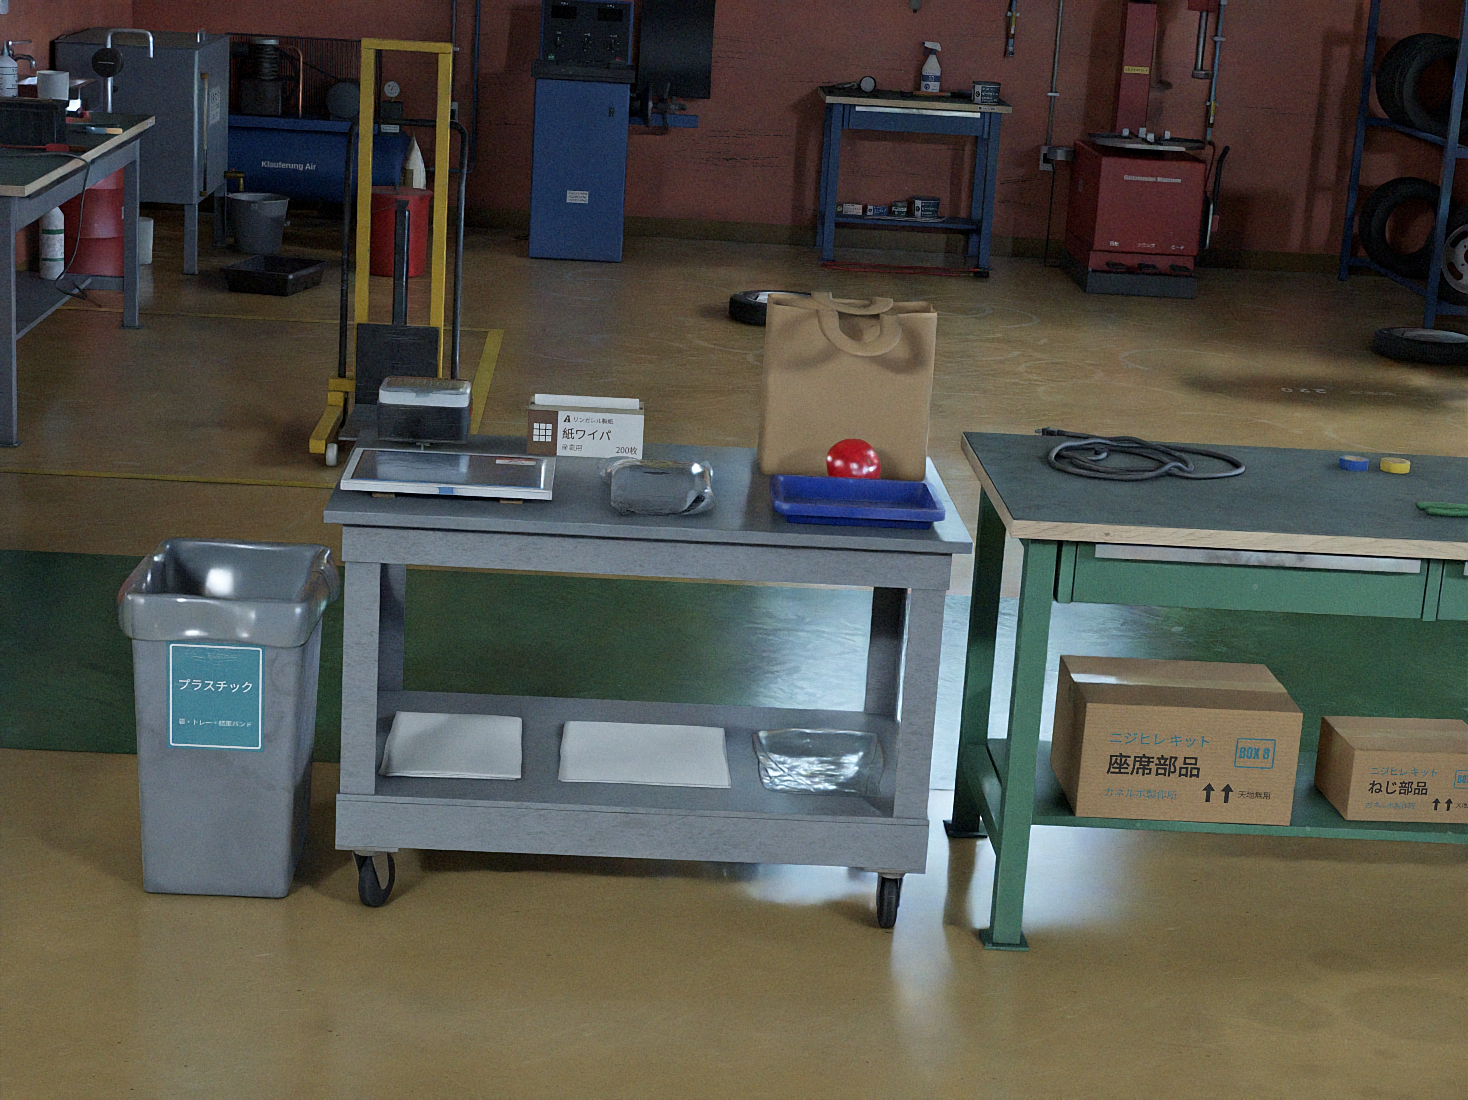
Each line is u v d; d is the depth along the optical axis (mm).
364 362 8354
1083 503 4562
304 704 4706
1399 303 12572
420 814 4572
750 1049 4213
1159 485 4736
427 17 12918
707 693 6003
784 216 13236
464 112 13043
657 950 4573
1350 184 13073
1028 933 4748
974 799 5200
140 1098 3924
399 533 4441
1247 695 4848
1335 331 11633
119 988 4292
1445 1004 4552
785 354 4792
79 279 9825
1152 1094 4143
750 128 13117
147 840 4648
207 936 4515
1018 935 4673
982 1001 4447
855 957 4596
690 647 6347
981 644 5118
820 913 4780
